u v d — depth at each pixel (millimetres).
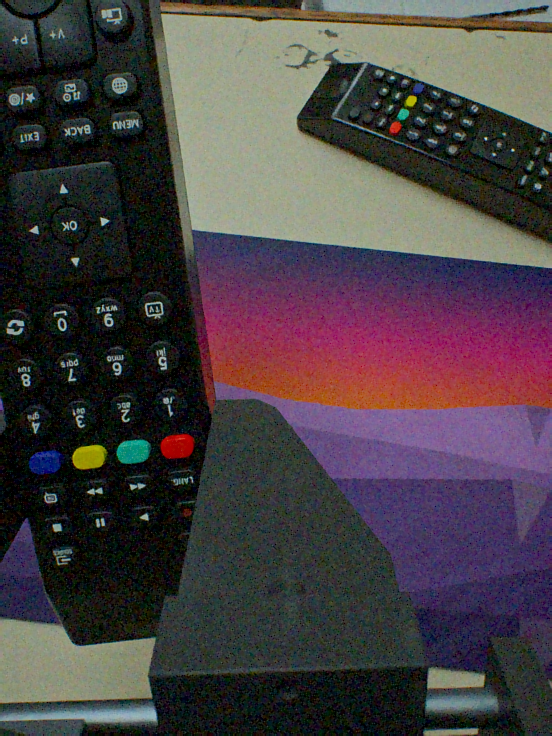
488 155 329
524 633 274
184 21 386
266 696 78
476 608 277
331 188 350
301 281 327
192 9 390
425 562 283
